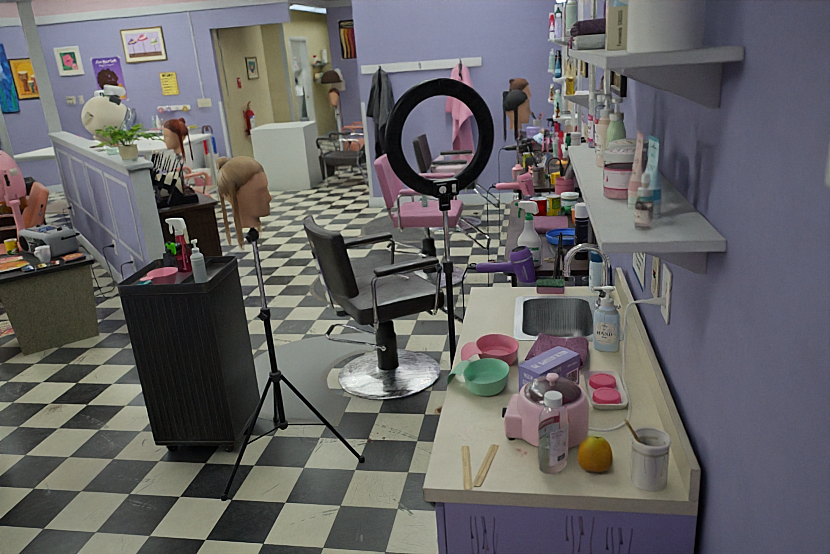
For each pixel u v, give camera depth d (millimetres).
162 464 2986
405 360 3727
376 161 4734
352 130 10458
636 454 1240
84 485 2876
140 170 4194
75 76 9778
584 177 1625
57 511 2717
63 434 3298
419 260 3202
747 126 963
